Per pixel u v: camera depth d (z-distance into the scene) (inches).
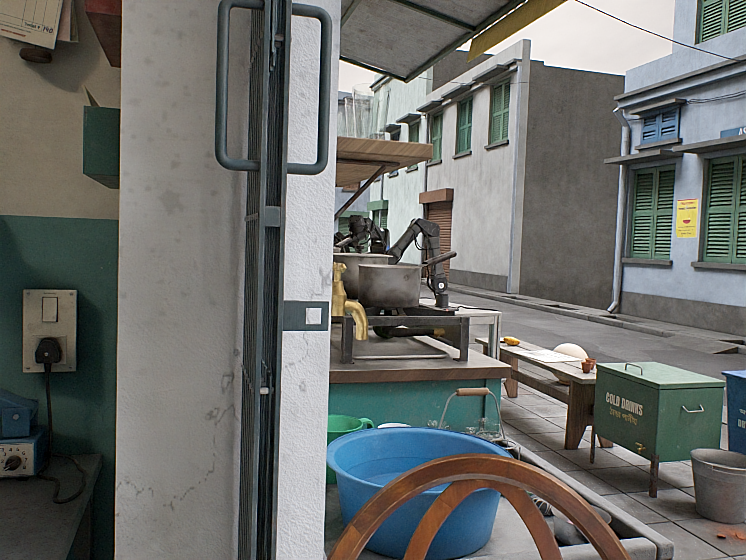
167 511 30.64
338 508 46.74
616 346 288.15
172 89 29.48
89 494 37.83
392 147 34.35
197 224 30.19
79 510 34.46
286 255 31.50
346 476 39.67
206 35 29.76
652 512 106.79
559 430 152.65
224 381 31.02
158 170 29.53
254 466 25.13
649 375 118.74
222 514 31.41
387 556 39.88
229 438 31.27
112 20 31.70
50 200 41.77
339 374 58.34
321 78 25.23
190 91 29.72
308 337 32.09
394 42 142.99
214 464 31.14
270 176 28.39
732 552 93.46
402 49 146.44
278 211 24.76
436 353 68.98
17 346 41.76
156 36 29.14
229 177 30.47
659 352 275.50
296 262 31.67
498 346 114.80
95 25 32.57
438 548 39.13
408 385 61.21
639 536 42.03
